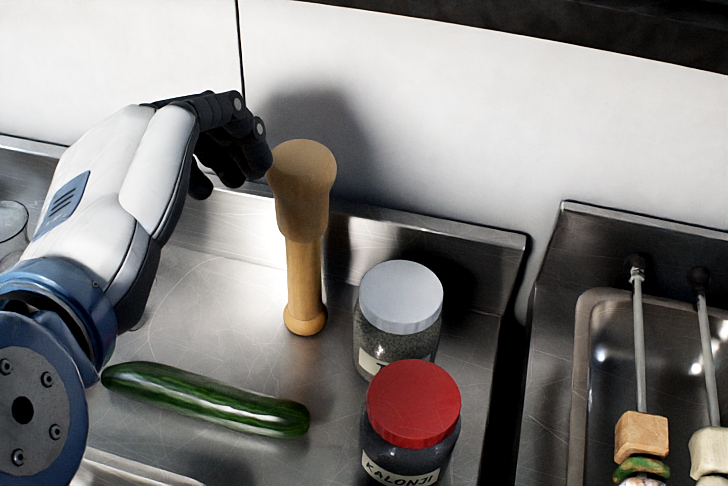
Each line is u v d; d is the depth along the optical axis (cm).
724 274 59.3
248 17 56.1
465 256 64.9
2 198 76.7
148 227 33.4
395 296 57.4
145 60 61.7
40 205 75.7
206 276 71.7
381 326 56.4
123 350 64.6
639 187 58.2
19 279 29.3
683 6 45.1
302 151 53.8
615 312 57.2
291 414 56.6
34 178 72.7
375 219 64.5
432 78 56.0
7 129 72.8
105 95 65.8
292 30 56.0
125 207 33.4
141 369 58.8
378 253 67.4
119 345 64.9
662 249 59.2
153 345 65.2
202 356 64.6
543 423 55.0
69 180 37.1
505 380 82.0
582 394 49.7
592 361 59.1
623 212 60.5
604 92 52.9
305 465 57.1
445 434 49.5
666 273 61.0
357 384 63.1
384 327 56.5
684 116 52.4
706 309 54.9
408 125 59.8
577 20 45.5
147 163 35.2
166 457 56.9
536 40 51.4
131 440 57.8
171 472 55.9
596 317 56.8
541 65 52.7
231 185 51.8
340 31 55.0
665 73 50.4
